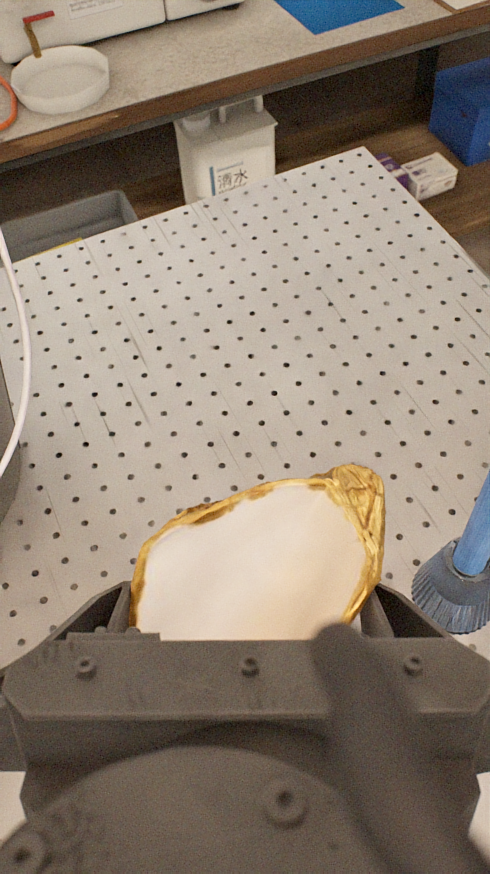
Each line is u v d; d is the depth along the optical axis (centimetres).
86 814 9.8
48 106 105.4
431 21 116.7
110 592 23.6
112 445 66.2
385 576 58.5
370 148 185.0
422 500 61.5
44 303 77.0
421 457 63.9
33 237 168.8
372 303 74.7
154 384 70.0
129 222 168.6
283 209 83.8
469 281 75.8
